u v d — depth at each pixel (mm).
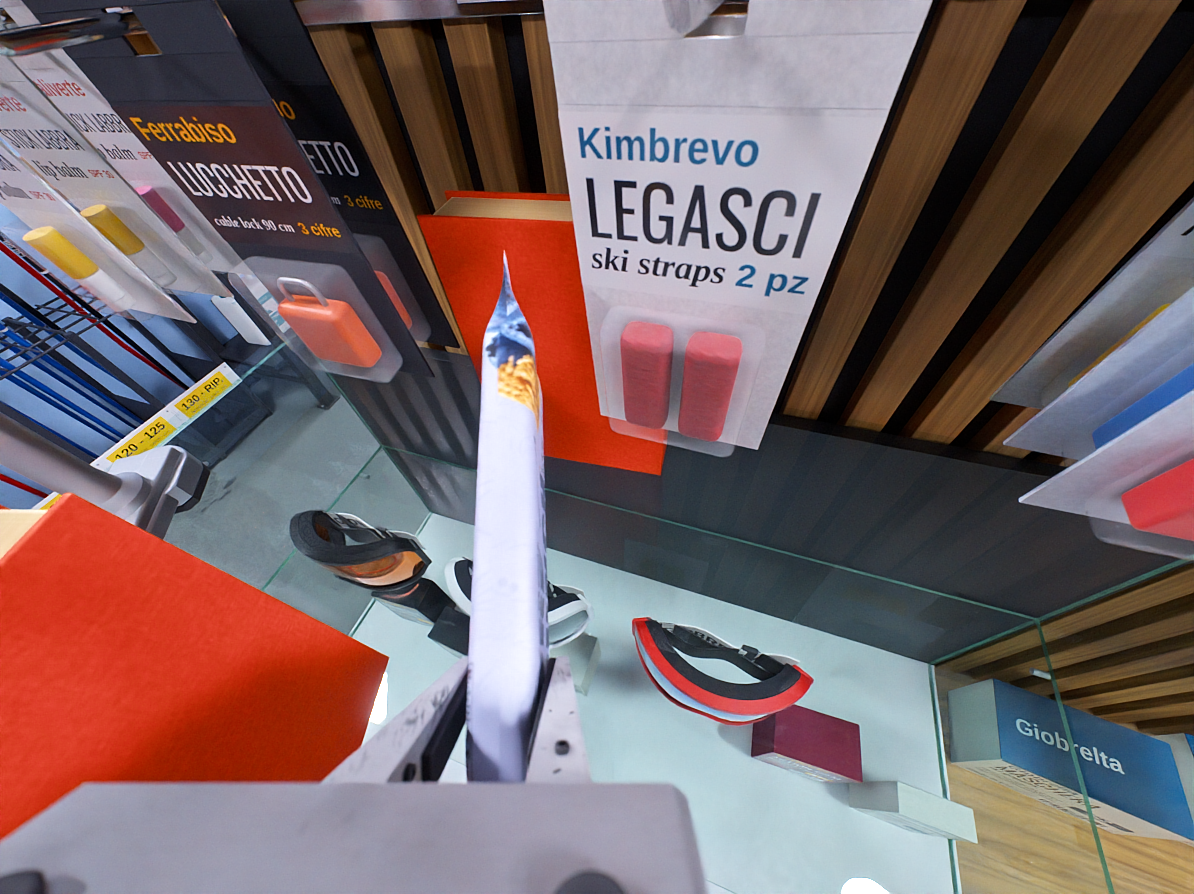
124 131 283
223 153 184
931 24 212
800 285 147
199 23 143
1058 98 205
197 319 1791
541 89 273
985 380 320
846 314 317
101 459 1404
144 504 331
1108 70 194
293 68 178
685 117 119
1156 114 204
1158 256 164
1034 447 213
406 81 296
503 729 85
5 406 1193
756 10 98
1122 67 192
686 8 71
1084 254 246
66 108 282
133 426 1679
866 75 101
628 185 139
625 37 110
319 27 288
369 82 310
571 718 80
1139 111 214
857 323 320
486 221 221
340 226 198
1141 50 187
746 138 118
